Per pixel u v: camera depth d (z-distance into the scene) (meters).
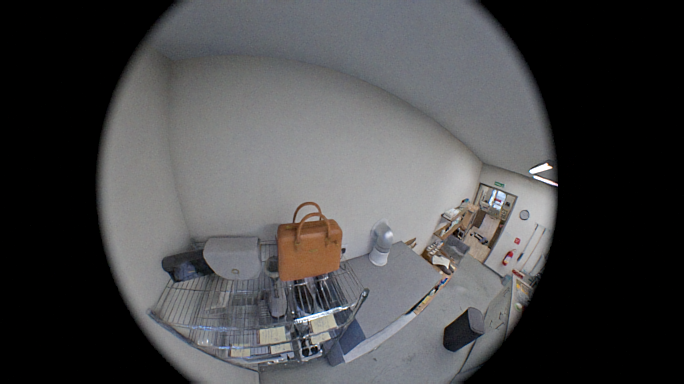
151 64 0.145
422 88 0.487
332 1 0.166
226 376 0.274
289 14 0.205
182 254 0.295
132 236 0.154
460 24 0.112
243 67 0.380
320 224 0.472
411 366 0.721
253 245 0.386
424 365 0.678
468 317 0.763
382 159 0.779
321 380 0.694
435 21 0.142
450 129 0.945
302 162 0.609
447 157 1.148
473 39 0.126
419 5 0.121
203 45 0.236
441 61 0.265
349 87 0.568
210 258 0.311
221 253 0.326
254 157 0.522
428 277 0.752
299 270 0.441
